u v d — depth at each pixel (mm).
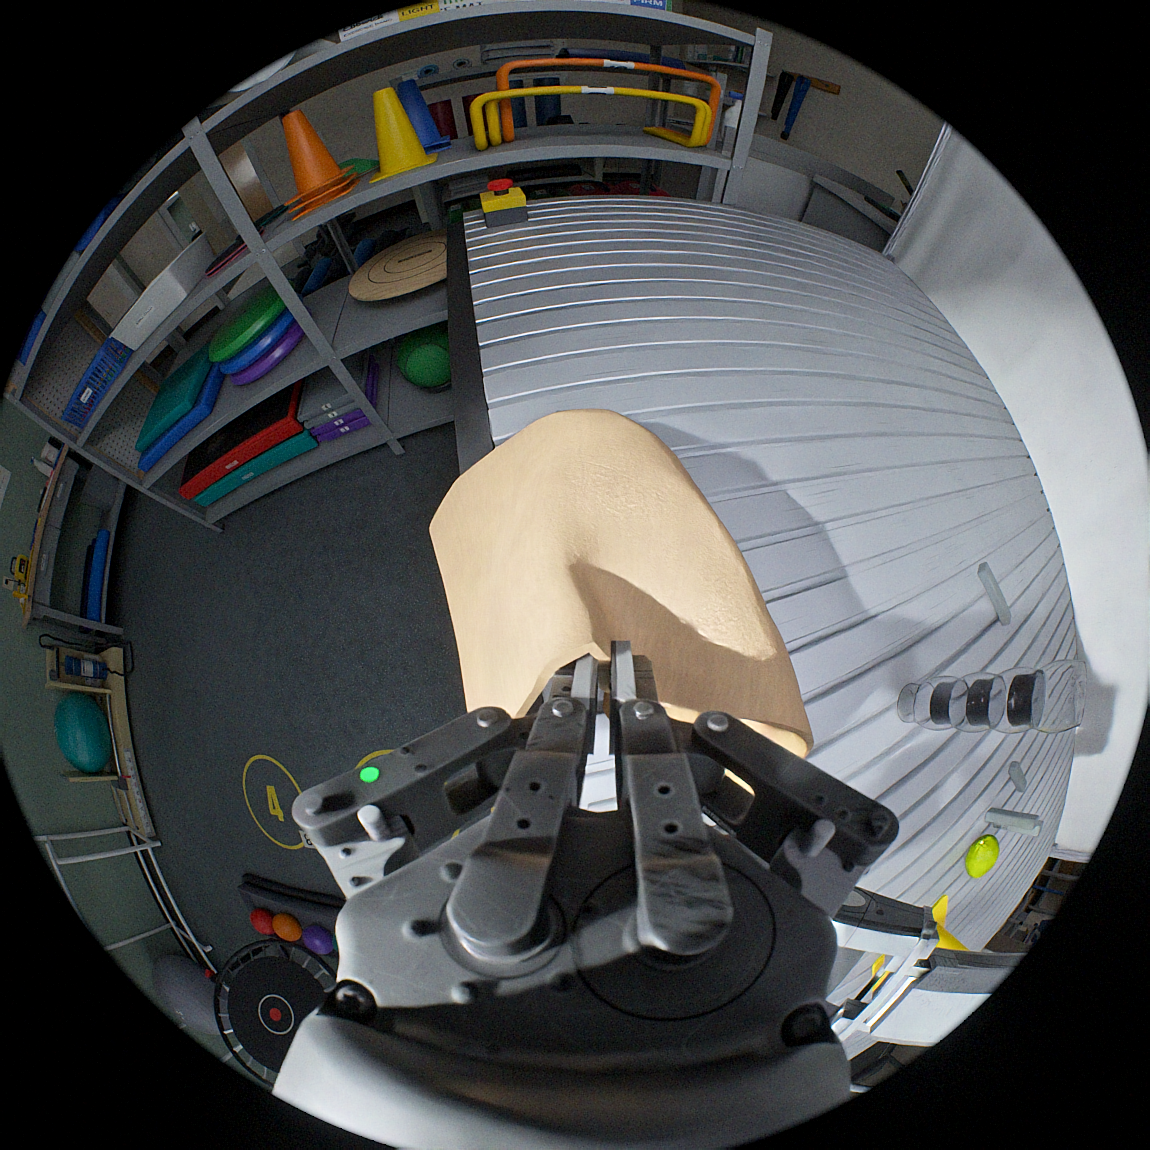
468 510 271
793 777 62
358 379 935
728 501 274
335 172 291
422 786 68
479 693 207
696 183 779
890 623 246
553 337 321
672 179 879
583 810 63
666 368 308
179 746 927
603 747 235
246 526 1160
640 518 161
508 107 259
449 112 417
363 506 1149
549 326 326
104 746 648
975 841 156
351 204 342
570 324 326
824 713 232
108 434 463
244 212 221
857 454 286
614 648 124
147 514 1244
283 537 1137
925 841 184
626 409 296
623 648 123
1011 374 273
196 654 1034
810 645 247
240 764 929
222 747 942
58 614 499
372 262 696
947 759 206
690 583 149
